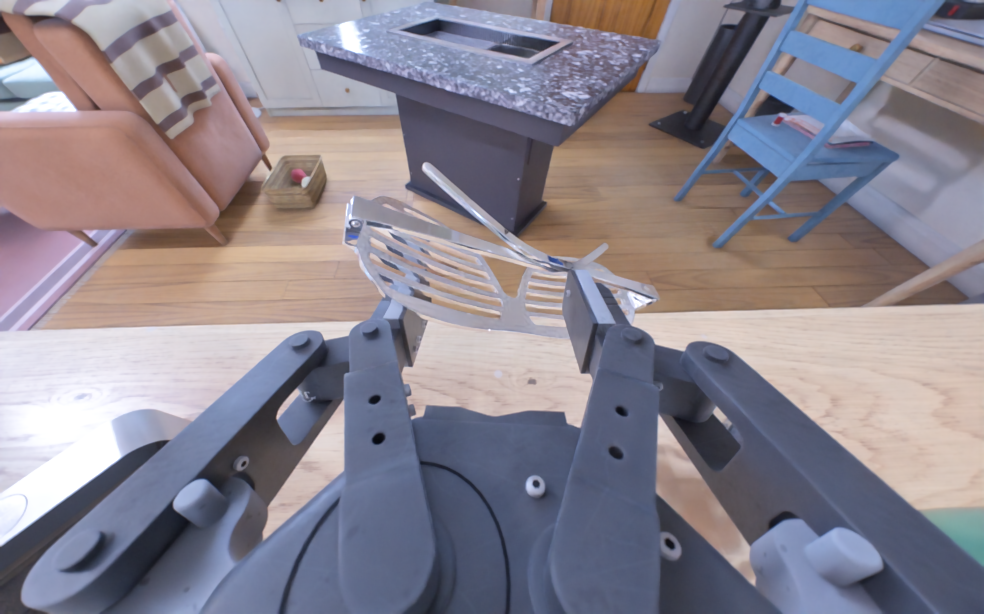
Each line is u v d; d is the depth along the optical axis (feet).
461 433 0.197
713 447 0.243
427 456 0.184
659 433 0.874
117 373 0.981
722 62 6.254
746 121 4.352
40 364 0.999
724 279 4.474
